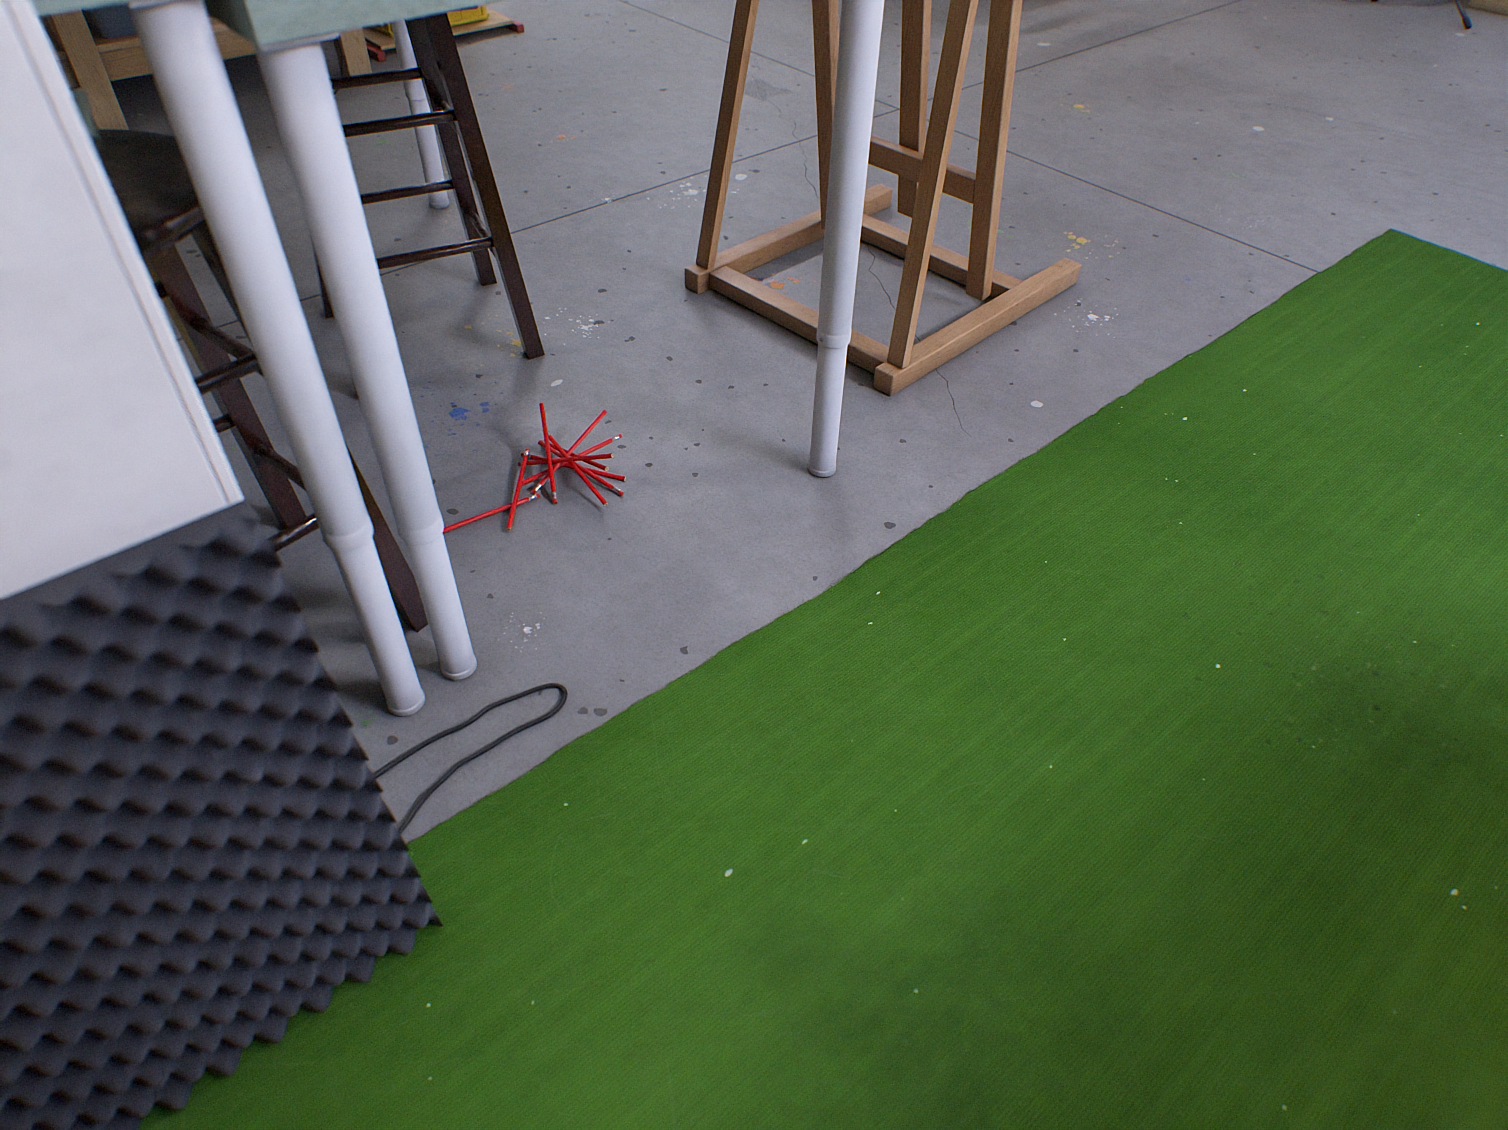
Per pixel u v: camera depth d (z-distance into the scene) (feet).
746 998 3.379
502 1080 3.175
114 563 2.321
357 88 9.664
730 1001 3.372
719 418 5.836
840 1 12.226
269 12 2.479
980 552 5.027
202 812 2.762
